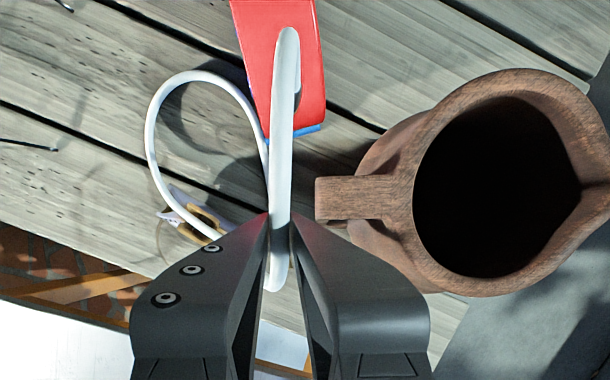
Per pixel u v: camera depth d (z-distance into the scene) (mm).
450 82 311
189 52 303
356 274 85
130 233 354
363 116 320
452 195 333
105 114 319
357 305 74
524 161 229
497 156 258
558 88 168
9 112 317
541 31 298
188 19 295
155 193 342
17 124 321
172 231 354
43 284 431
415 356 77
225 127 323
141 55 303
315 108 253
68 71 307
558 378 1356
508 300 1251
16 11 290
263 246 121
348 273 86
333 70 308
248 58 219
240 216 349
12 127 322
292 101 108
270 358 1062
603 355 1324
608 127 1067
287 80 106
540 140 203
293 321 387
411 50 303
